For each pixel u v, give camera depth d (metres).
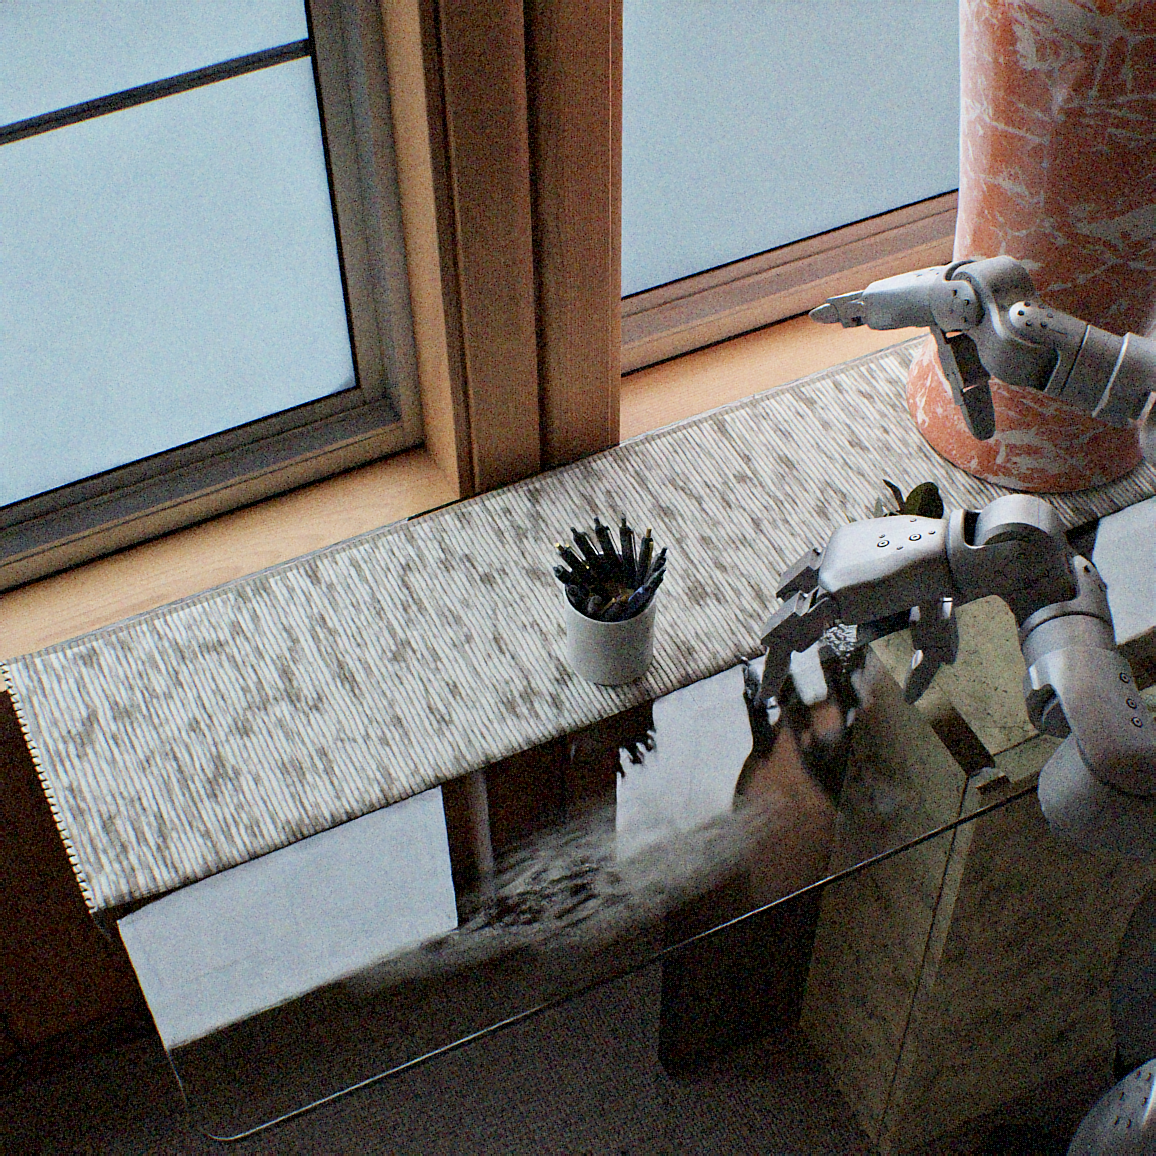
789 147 1.881
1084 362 1.330
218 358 1.737
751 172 1.882
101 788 1.547
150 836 1.521
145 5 1.440
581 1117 2.173
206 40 1.488
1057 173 1.493
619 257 1.678
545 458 1.830
